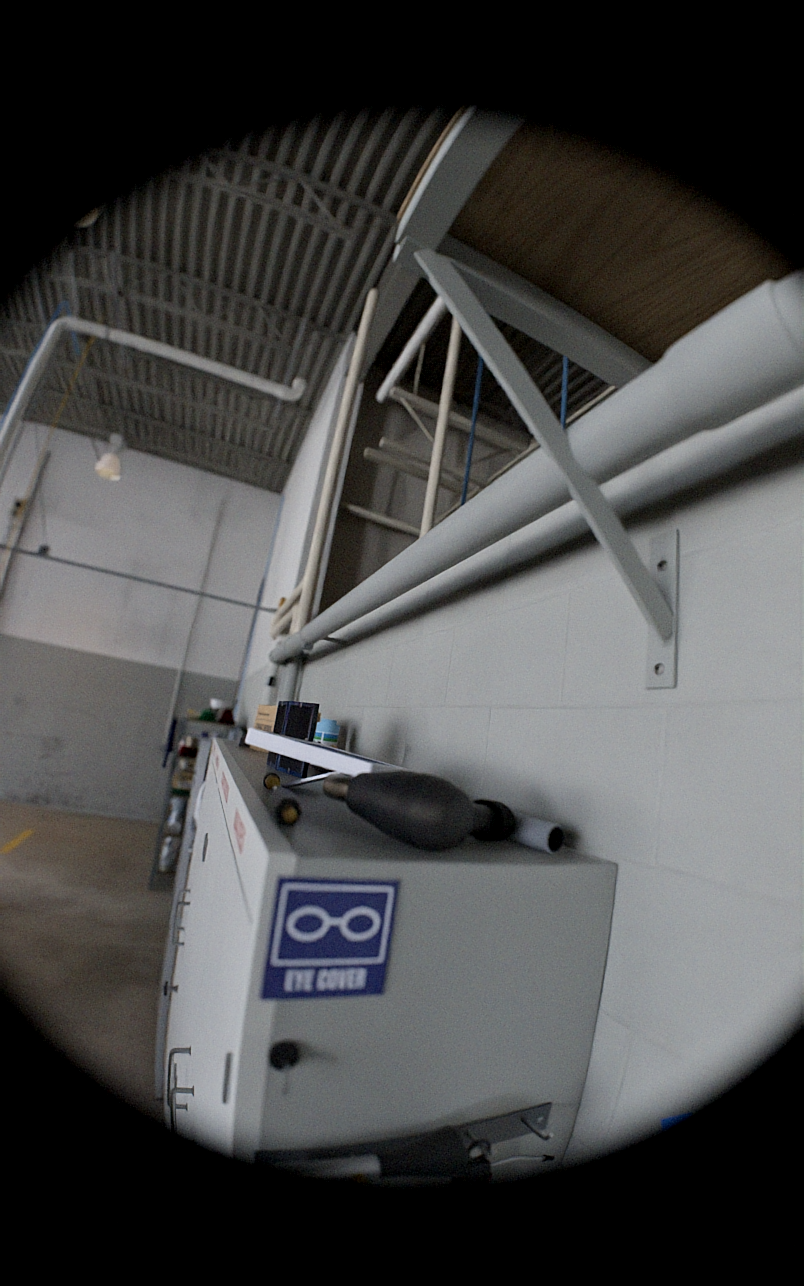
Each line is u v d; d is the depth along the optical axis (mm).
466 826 540
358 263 3946
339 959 437
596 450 530
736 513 553
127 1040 2230
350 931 445
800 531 475
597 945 574
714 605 561
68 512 7137
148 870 5048
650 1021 499
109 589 7302
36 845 4915
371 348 4224
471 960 498
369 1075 434
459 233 522
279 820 562
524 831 649
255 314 4678
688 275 514
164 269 4087
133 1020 2435
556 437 551
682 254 488
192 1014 841
